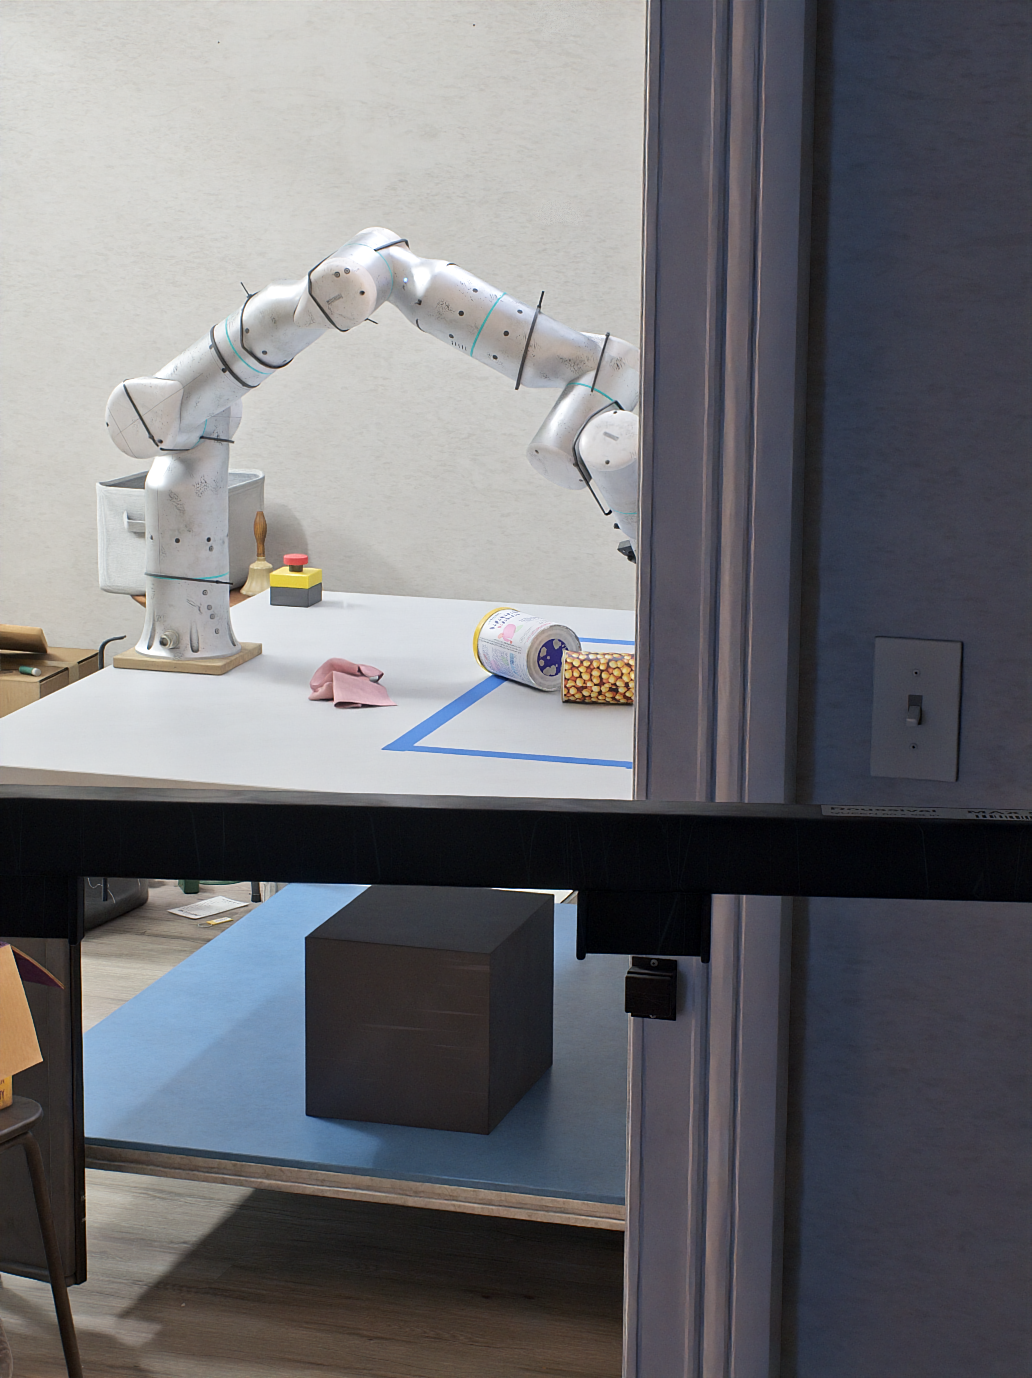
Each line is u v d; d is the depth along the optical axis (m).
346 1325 4.517
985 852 1.049
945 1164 2.759
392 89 6.546
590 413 4.741
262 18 6.589
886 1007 2.747
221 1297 4.608
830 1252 2.802
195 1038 4.977
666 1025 2.781
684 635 2.710
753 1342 2.787
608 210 6.476
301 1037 4.986
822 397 2.661
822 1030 2.766
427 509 6.697
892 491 2.661
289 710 4.815
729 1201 2.776
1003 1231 2.757
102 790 1.088
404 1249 4.786
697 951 1.071
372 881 1.063
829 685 2.706
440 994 4.554
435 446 6.666
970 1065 2.737
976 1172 2.754
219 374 4.890
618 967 5.348
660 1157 2.805
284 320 4.814
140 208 6.737
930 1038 2.742
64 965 4.340
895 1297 2.794
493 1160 4.480
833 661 2.701
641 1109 2.803
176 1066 4.850
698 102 2.622
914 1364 2.801
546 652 4.943
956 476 2.645
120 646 6.938
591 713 4.813
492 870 1.060
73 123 6.740
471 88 6.503
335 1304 4.587
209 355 4.889
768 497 2.642
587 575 6.633
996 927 2.708
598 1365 4.395
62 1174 4.398
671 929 1.071
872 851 1.051
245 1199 4.974
